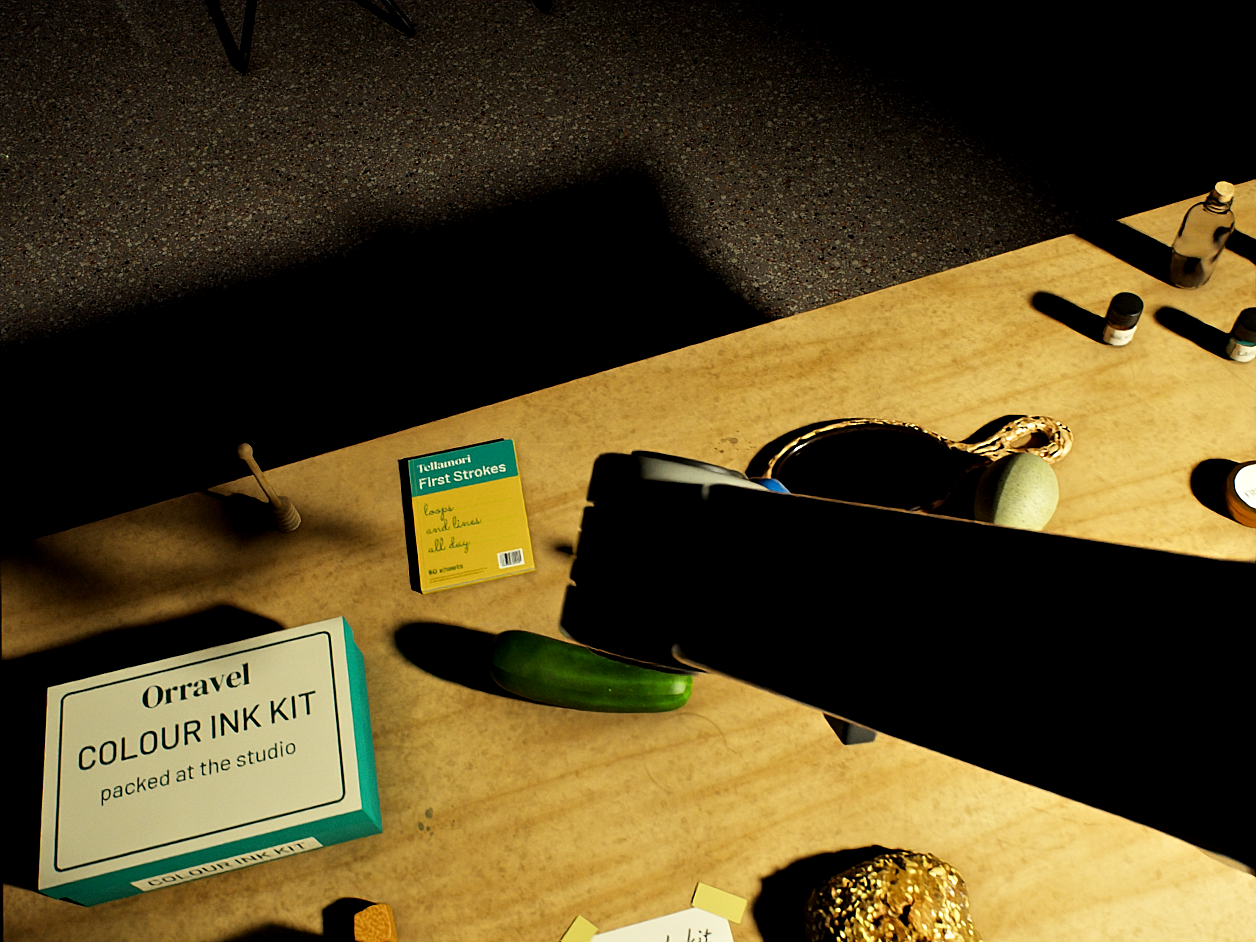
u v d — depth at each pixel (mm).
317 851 821
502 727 858
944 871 755
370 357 2171
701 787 823
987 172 2288
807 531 343
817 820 804
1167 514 905
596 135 2434
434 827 823
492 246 2293
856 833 797
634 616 406
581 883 795
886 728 311
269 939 792
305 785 782
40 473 2092
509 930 783
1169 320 1002
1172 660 250
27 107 2634
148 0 2808
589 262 2250
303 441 2082
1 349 2257
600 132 2438
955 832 792
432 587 917
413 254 2299
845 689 320
